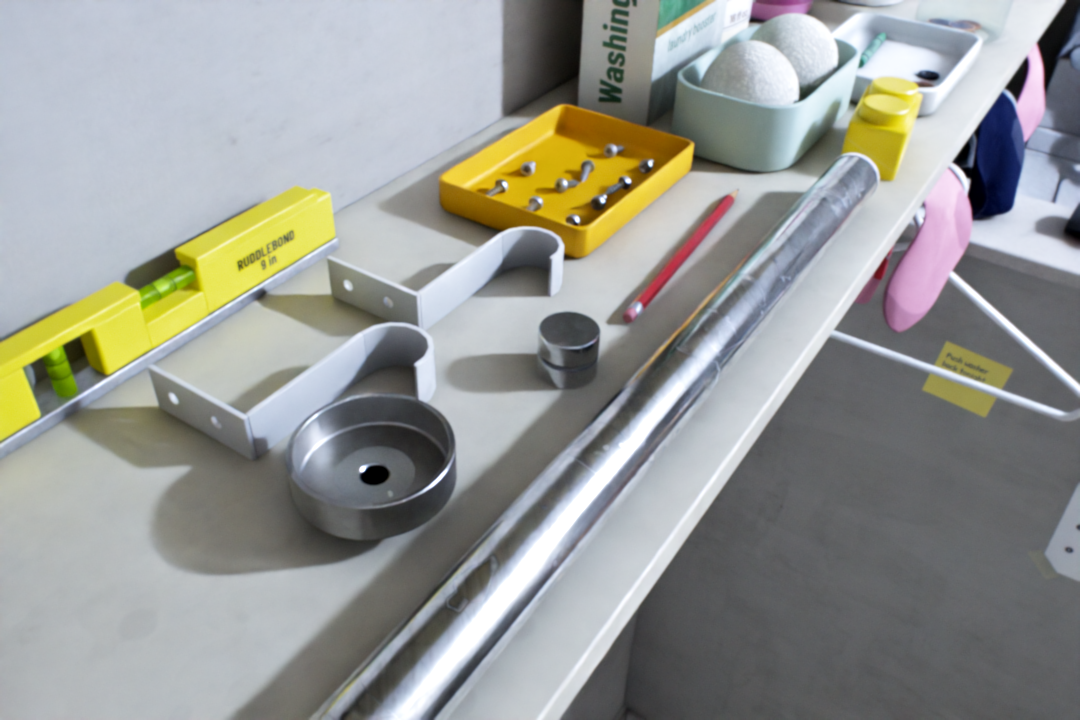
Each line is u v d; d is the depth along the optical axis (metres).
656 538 0.382
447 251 0.552
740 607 1.506
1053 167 1.964
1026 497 1.115
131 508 0.385
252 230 0.485
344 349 0.435
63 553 0.365
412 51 0.594
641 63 0.675
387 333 0.452
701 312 0.456
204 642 0.336
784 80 0.631
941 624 1.290
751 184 0.633
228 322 0.489
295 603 0.350
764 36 0.690
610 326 0.497
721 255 0.559
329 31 0.527
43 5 0.386
